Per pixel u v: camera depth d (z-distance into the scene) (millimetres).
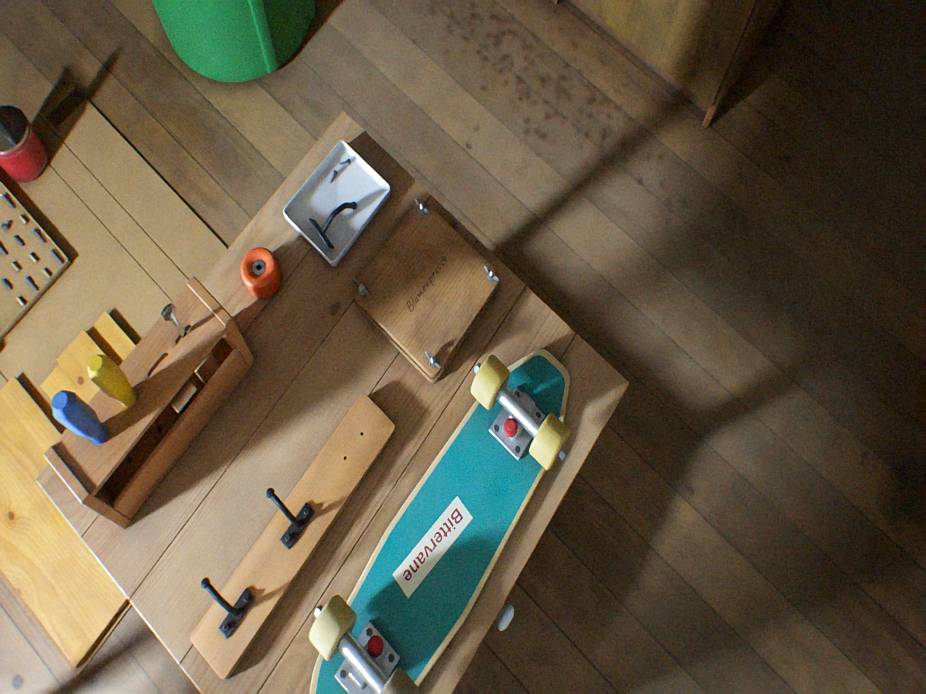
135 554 1008
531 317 1141
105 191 2052
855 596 1774
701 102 2201
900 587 1785
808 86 2258
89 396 1825
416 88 2209
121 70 2191
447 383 1102
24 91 2155
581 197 2107
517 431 1034
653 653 1717
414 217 1154
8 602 1706
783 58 2290
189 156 2104
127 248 1998
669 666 1709
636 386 1927
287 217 1163
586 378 1112
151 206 2042
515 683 1685
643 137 2179
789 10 2352
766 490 1850
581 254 2048
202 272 1983
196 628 963
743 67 2241
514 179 2119
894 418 1923
